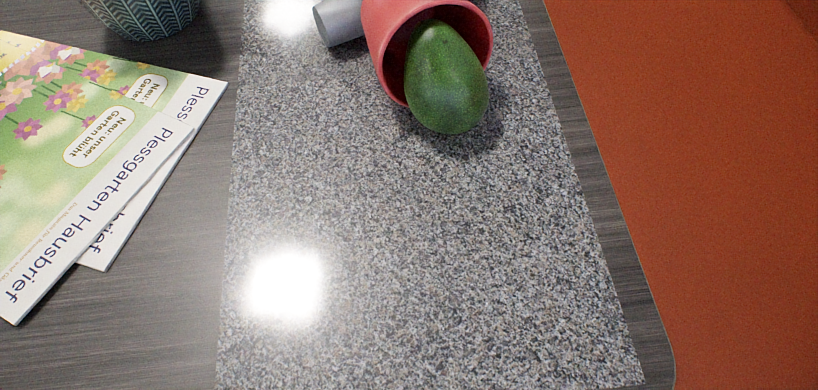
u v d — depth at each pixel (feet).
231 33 1.890
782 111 2.803
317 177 1.545
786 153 2.667
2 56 1.846
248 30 1.889
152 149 1.600
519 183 1.502
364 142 1.604
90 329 1.339
